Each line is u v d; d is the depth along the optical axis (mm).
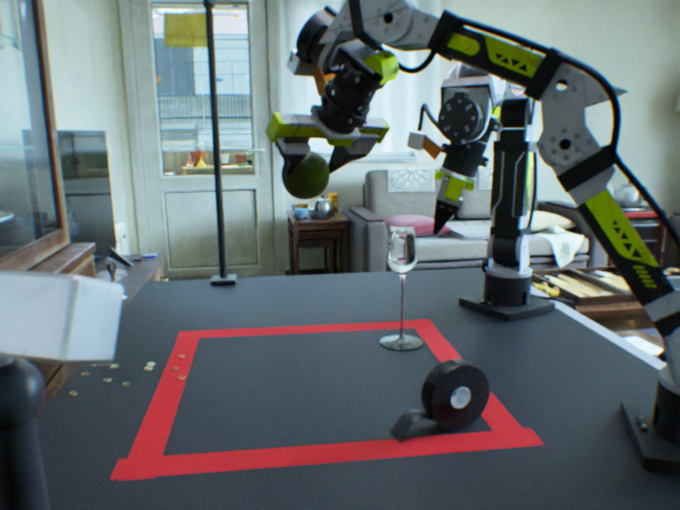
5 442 197
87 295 178
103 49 3593
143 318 1121
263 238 4292
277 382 827
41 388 203
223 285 1360
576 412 728
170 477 598
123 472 607
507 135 1069
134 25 3816
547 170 4561
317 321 1094
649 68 4516
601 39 4394
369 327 1057
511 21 4244
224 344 979
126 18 3786
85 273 1485
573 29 4339
